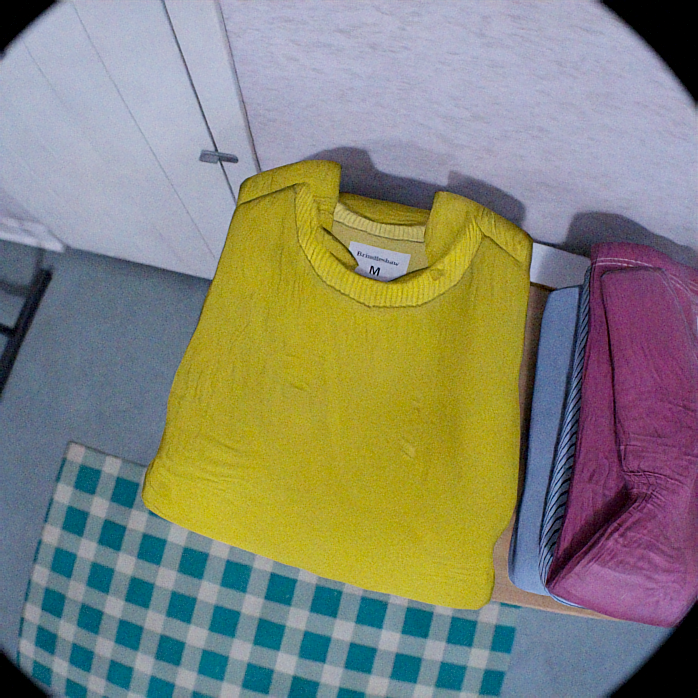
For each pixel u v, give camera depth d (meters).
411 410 0.285
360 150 0.444
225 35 0.331
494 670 0.739
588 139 0.338
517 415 0.286
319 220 0.331
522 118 0.342
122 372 0.917
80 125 0.491
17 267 0.997
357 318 0.308
